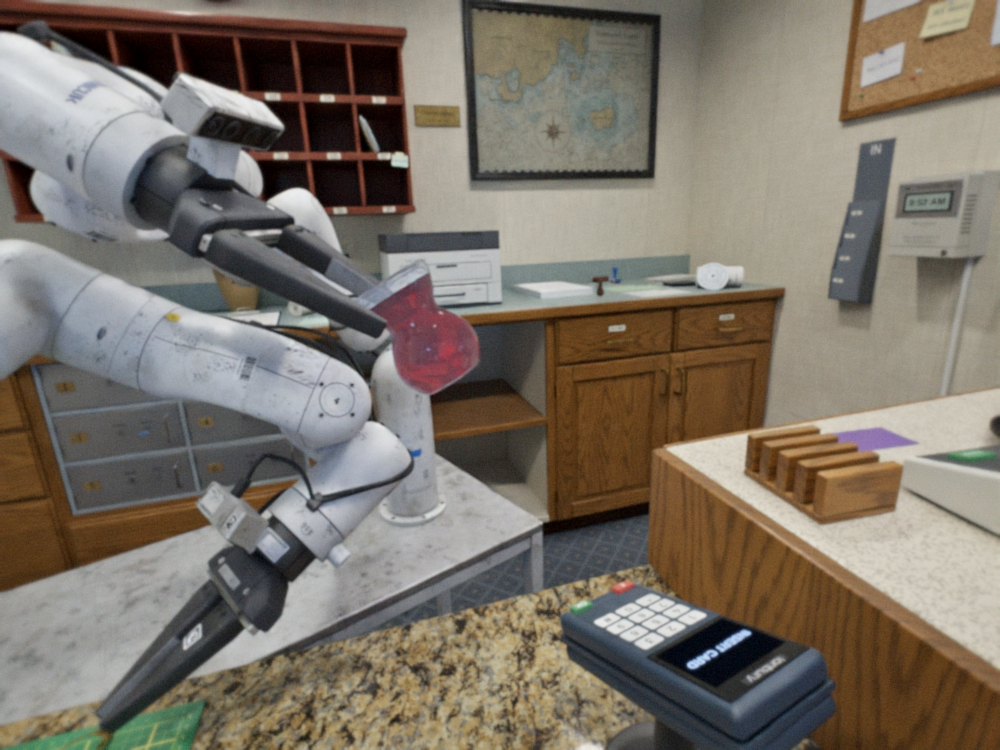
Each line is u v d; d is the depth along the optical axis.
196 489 1.517
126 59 1.520
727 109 2.112
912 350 1.516
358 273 0.401
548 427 1.814
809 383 1.875
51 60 0.335
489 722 0.439
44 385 1.342
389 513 0.935
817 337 1.821
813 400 1.866
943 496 0.447
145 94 0.402
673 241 2.416
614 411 1.860
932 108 1.397
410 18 1.875
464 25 1.911
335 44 1.614
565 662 0.496
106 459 1.427
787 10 1.792
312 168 1.750
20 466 1.349
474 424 1.775
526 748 0.416
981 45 1.267
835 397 1.779
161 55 1.653
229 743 0.429
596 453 1.881
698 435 2.002
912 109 1.445
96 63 0.367
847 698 0.376
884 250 1.562
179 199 0.322
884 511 0.449
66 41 0.358
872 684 0.355
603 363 1.794
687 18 2.179
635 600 0.402
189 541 0.889
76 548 1.437
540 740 0.422
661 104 2.237
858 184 1.613
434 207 2.059
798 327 1.894
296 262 1.958
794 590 0.413
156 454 1.462
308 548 0.472
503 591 1.697
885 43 1.481
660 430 1.936
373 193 1.971
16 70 0.320
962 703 0.300
